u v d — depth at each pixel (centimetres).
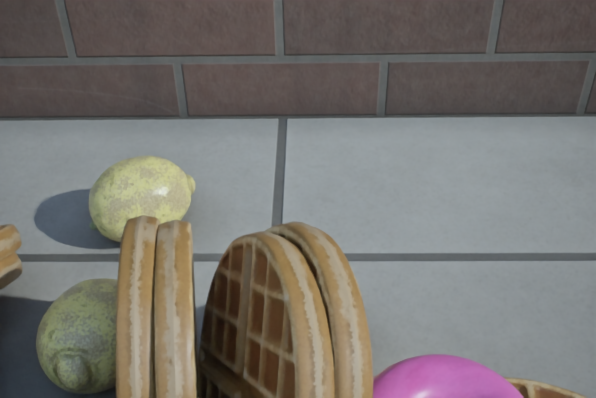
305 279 35.5
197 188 71.0
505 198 68.9
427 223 66.2
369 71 77.0
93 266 62.5
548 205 67.9
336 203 68.7
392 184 70.9
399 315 57.3
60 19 73.9
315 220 66.8
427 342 55.1
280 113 80.5
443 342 55.1
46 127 80.4
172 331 34.8
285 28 74.1
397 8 72.5
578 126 78.5
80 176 73.0
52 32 74.8
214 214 67.8
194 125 80.2
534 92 78.3
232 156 75.3
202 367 47.1
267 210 68.1
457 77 77.3
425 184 70.8
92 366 47.6
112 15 73.5
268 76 77.6
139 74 77.7
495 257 62.4
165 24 74.0
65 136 78.9
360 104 79.6
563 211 67.2
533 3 71.9
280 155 75.2
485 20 73.1
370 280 60.5
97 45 75.6
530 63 76.1
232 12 73.1
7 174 73.5
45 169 74.1
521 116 80.2
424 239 64.4
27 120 81.7
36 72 77.8
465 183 70.8
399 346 54.9
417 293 59.2
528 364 53.3
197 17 73.5
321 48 75.4
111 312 49.3
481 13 72.7
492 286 59.7
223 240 64.8
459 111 79.9
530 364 53.3
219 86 78.5
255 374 38.4
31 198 70.3
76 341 47.4
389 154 75.0
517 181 70.9
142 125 80.4
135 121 81.1
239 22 73.7
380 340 55.4
